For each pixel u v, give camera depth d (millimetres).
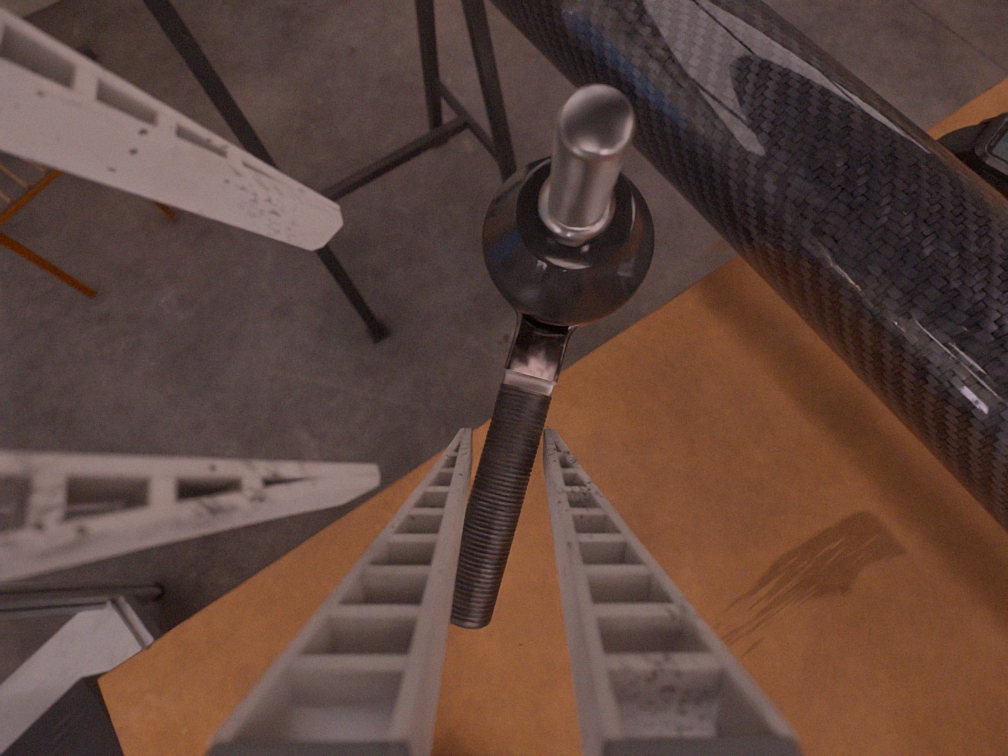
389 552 112
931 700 261
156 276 1440
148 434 1291
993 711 259
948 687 263
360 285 1408
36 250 1484
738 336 330
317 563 294
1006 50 1605
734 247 273
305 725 80
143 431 1294
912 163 210
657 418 314
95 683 902
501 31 1701
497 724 265
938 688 263
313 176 1534
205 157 96
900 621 274
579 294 149
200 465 74
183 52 737
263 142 1583
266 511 84
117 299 1421
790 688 265
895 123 219
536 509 299
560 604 282
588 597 94
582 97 97
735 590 282
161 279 1437
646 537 292
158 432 1292
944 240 202
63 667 986
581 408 318
